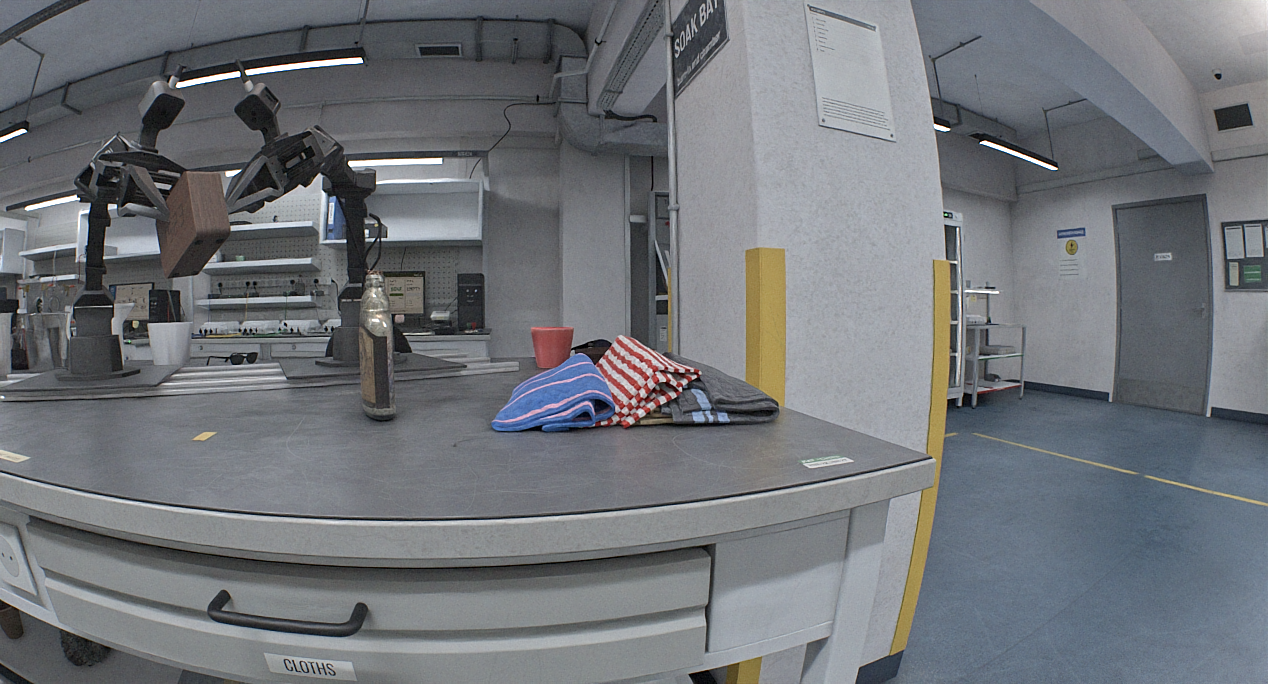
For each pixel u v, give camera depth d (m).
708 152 1.089
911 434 0.992
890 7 0.961
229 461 0.393
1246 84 1.655
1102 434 2.797
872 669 1.012
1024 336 4.415
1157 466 1.930
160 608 0.284
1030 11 1.473
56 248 2.517
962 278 4.251
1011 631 1.080
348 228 0.912
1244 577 0.673
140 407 0.563
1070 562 1.340
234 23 2.548
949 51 3.199
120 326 1.013
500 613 0.354
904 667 1.068
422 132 3.515
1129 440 2.518
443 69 3.493
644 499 0.373
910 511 1.005
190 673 0.665
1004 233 5.133
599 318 3.745
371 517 0.317
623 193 3.755
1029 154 3.693
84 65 2.170
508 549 0.336
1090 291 4.071
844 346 0.937
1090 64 1.698
